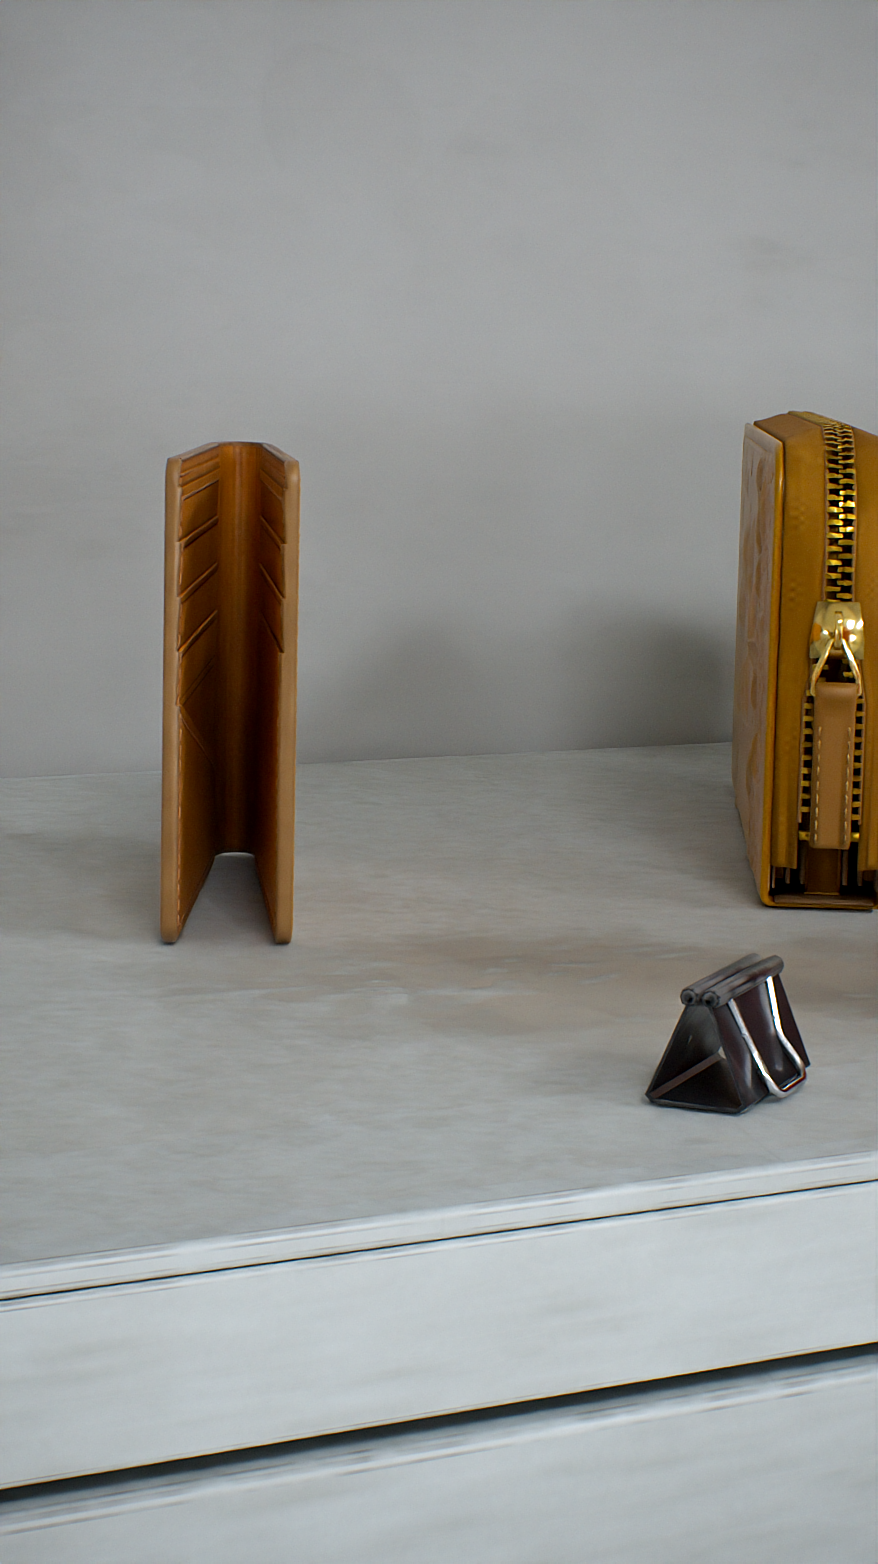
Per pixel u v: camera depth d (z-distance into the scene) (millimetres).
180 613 582
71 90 804
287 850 587
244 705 692
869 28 924
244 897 645
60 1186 422
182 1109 466
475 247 868
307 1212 412
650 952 597
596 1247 428
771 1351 446
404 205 856
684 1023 472
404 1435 422
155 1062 496
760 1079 475
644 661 914
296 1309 406
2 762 818
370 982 562
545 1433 428
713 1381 448
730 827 757
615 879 678
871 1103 480
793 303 923
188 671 605
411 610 873
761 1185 441
